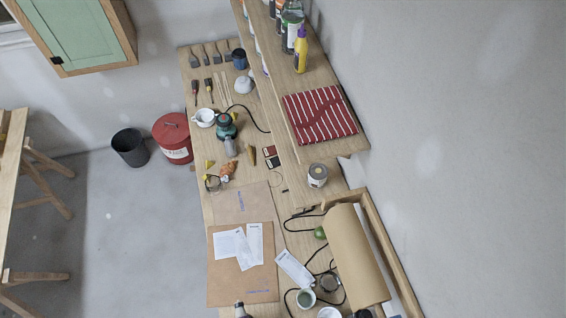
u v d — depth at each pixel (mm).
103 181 2775
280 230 1611
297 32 1054
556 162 441
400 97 785
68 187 2745
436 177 714
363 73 949
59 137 2717
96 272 2389
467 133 593
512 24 459
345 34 1010
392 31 756
